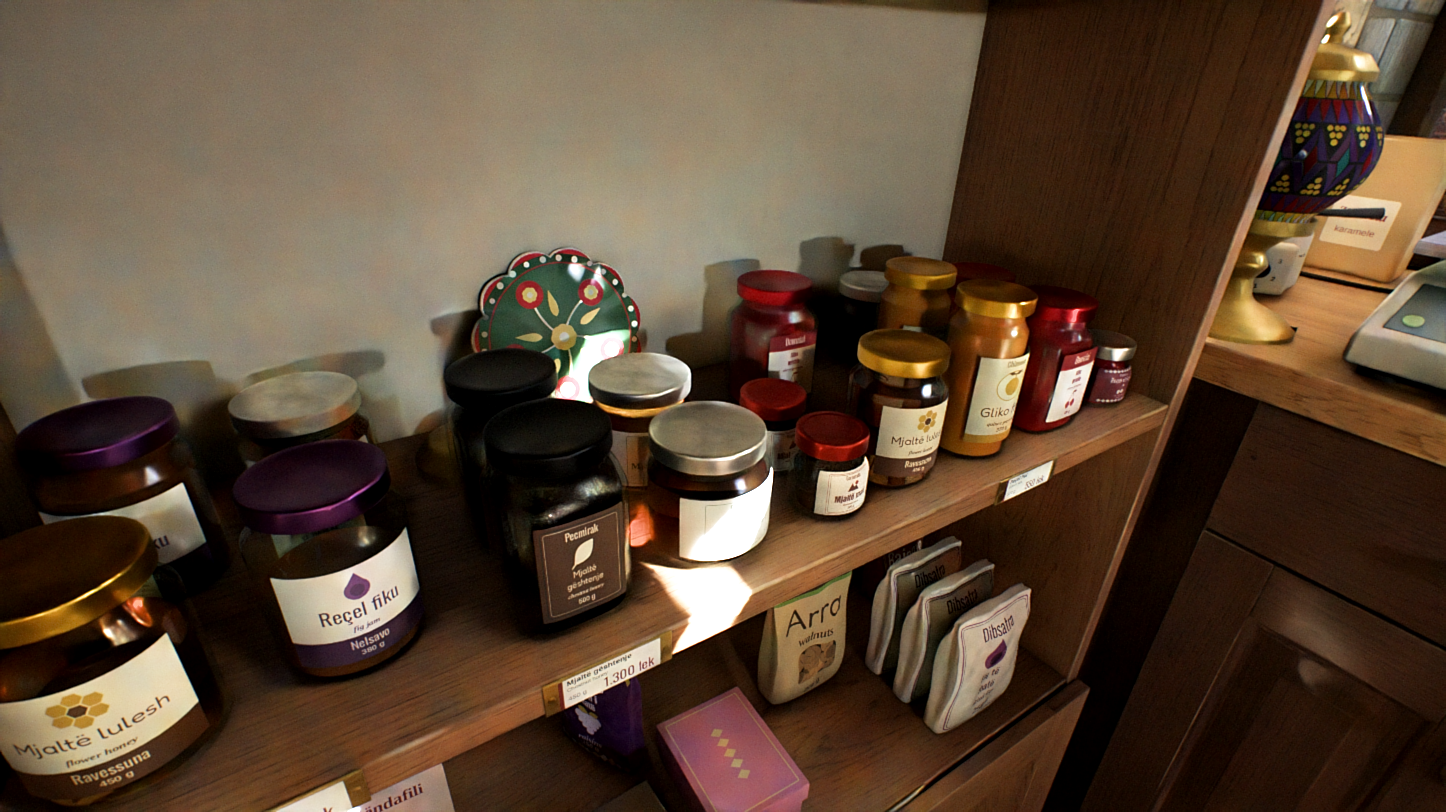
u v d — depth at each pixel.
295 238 0.471
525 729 0.761
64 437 0.355
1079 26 0.659
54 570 0.269
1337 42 0.608
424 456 0.516
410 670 0.360
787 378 0.608
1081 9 0.654
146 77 0.398
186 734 0.301
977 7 0.723
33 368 0.423
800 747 0.753
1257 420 0.690
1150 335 0.671
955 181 0.813
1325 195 0.621
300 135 0.449
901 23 0.677
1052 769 0.900
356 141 0.468
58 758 0.270
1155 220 0.643
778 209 0.687
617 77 0.547
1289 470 0.677
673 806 0.690
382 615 0.346
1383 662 0.649
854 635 0.900
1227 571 0.747
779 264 0.716
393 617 0.352
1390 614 0.636
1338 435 0.638
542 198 0.553
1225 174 0.588
